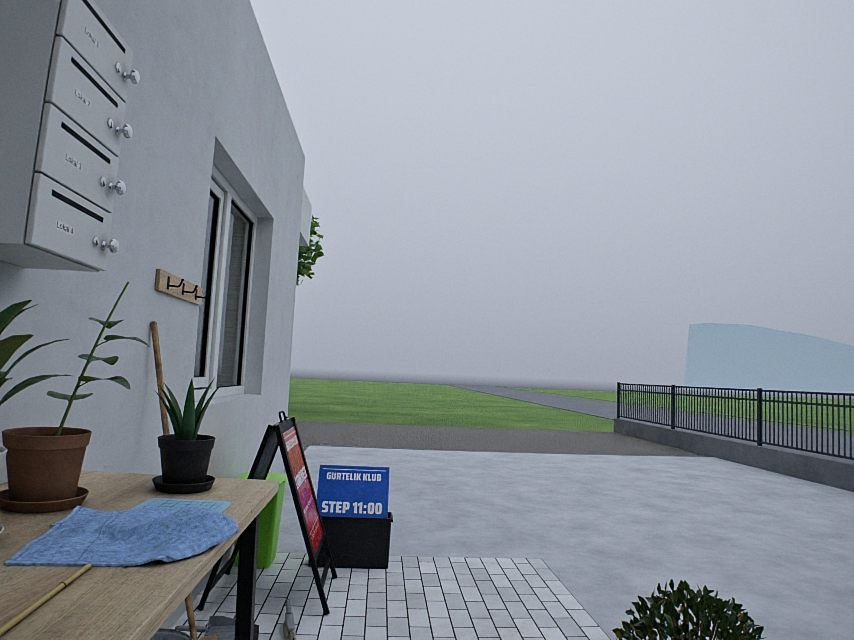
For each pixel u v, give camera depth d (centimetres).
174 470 125.9
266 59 359.2
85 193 117.6
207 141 255.0
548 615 267.9
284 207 454.7
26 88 102.3
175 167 218.6
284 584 292.8
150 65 188.8
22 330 128.3
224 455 311.6
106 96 123.3
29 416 132.3
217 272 329.9
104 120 123.4
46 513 101.4
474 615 265.4
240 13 292.4
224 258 334.9
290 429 294.7
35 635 56.0
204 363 317.2
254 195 360.1
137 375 194.1
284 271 470.7
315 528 286.6
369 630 244.7
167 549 82.9
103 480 133.0
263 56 350.5
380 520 326.2
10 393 88.9
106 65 122.1
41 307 135.6
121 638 57.3
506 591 297.5
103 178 124.2
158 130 199.8
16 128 101.4
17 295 125.8
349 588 292.5
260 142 358.5
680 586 129.2
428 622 255.7
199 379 305.4
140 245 191.2
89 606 64.3
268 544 315.8
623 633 133.4
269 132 382.7
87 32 112.9
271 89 379.9
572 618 265.0
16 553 78.1
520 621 260.2
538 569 334.2
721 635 115.3
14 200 100.1
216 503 117.2
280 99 412.1
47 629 57.6
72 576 71.0
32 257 113.0
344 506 339.7
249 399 366.7
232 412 325.2
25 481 101.5
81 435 107.6
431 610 269.3
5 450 84.0
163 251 211.9
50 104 102.6
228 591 278.6
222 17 262.9
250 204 380.8
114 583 71.8
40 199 101.7
